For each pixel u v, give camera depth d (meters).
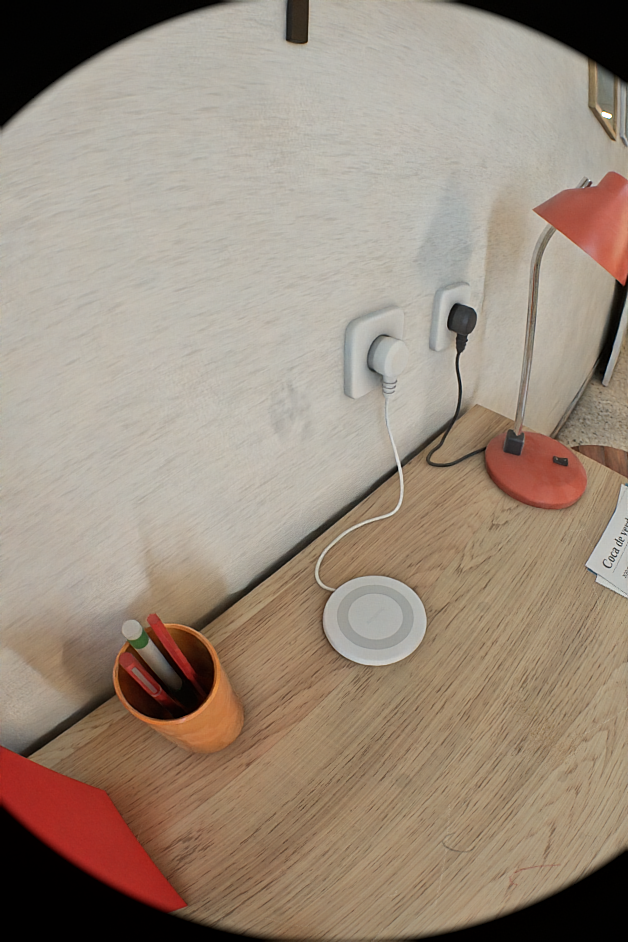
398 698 0.332
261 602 0.408
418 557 0.454
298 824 0.241
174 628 0.276
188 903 0.169
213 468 0.327
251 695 0.331
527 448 0.564
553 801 0.238
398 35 0.219
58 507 0.228
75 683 0.288
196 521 0.337
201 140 0.185
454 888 0.188
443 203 0.394
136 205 0.182
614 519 0.487
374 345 0.398
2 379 0.168
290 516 0.442
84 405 0.218
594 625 0.374
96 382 0.218
